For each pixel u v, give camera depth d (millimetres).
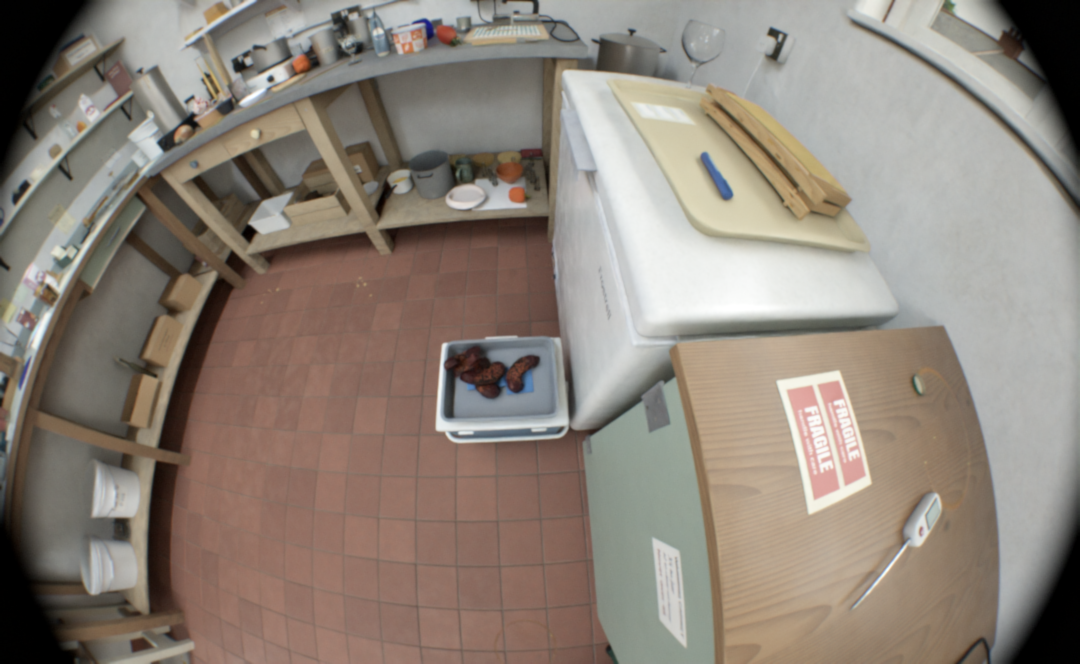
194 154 642
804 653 113
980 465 150
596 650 699
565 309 965
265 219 1166
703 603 217
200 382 1059
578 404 781
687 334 317
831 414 200
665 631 285
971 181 160
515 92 1230
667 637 277
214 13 409
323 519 857
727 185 354
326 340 1190
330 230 1244
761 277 306
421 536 864
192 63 567
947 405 197
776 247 333
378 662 636
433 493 933
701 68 842
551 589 801
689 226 340
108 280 637
